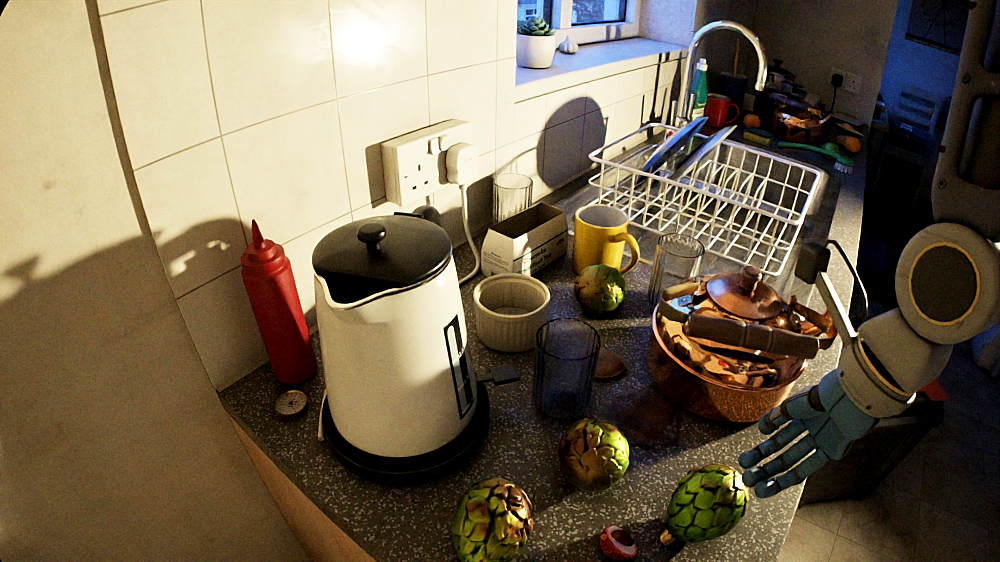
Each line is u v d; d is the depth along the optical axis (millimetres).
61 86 307
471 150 701
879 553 1193
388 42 579
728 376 500
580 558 414
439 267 400
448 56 669
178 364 512
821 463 353
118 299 427
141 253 435
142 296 450
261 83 469
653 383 595
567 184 1070
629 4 1405
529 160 934
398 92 626
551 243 777
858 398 282
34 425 369
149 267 447
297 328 542
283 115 507
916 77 3263
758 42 1042
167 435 523
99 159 364
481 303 664
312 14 480
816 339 451
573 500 464
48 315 362
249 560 706
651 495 468
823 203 1059
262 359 603
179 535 572
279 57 473
